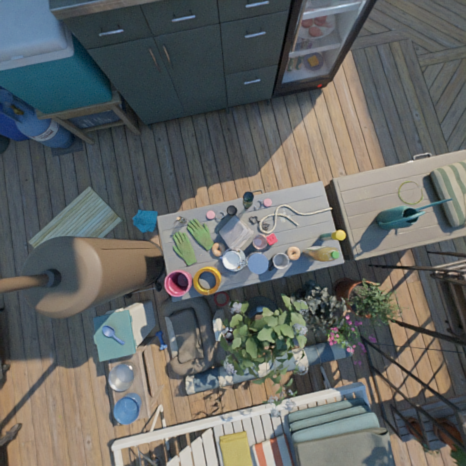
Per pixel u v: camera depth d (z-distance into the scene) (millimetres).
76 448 1477
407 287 1599
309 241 1042
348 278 1576
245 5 959
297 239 1043
